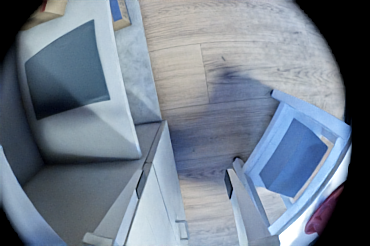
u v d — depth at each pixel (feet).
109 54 0.898
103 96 1.000
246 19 1.568
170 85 2.058
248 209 0.369
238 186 0.462
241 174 1.979
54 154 1.276
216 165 2.464
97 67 0.924
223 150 2.351
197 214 2.964
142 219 0.771
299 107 1.259
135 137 1.142
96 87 0.979
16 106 1.014
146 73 1.708
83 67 0.929
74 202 0.804
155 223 0.965
